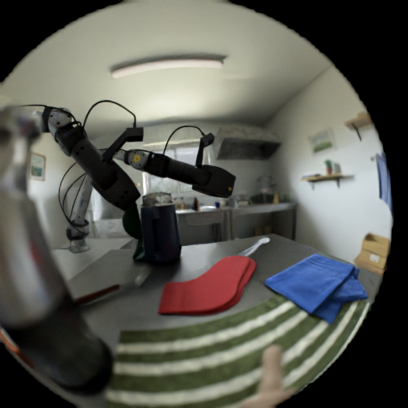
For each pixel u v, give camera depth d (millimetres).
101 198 1913
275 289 150
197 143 2217
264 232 2027
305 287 119
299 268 169
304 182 1348
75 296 172
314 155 1051
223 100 1461
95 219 1711
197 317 140
